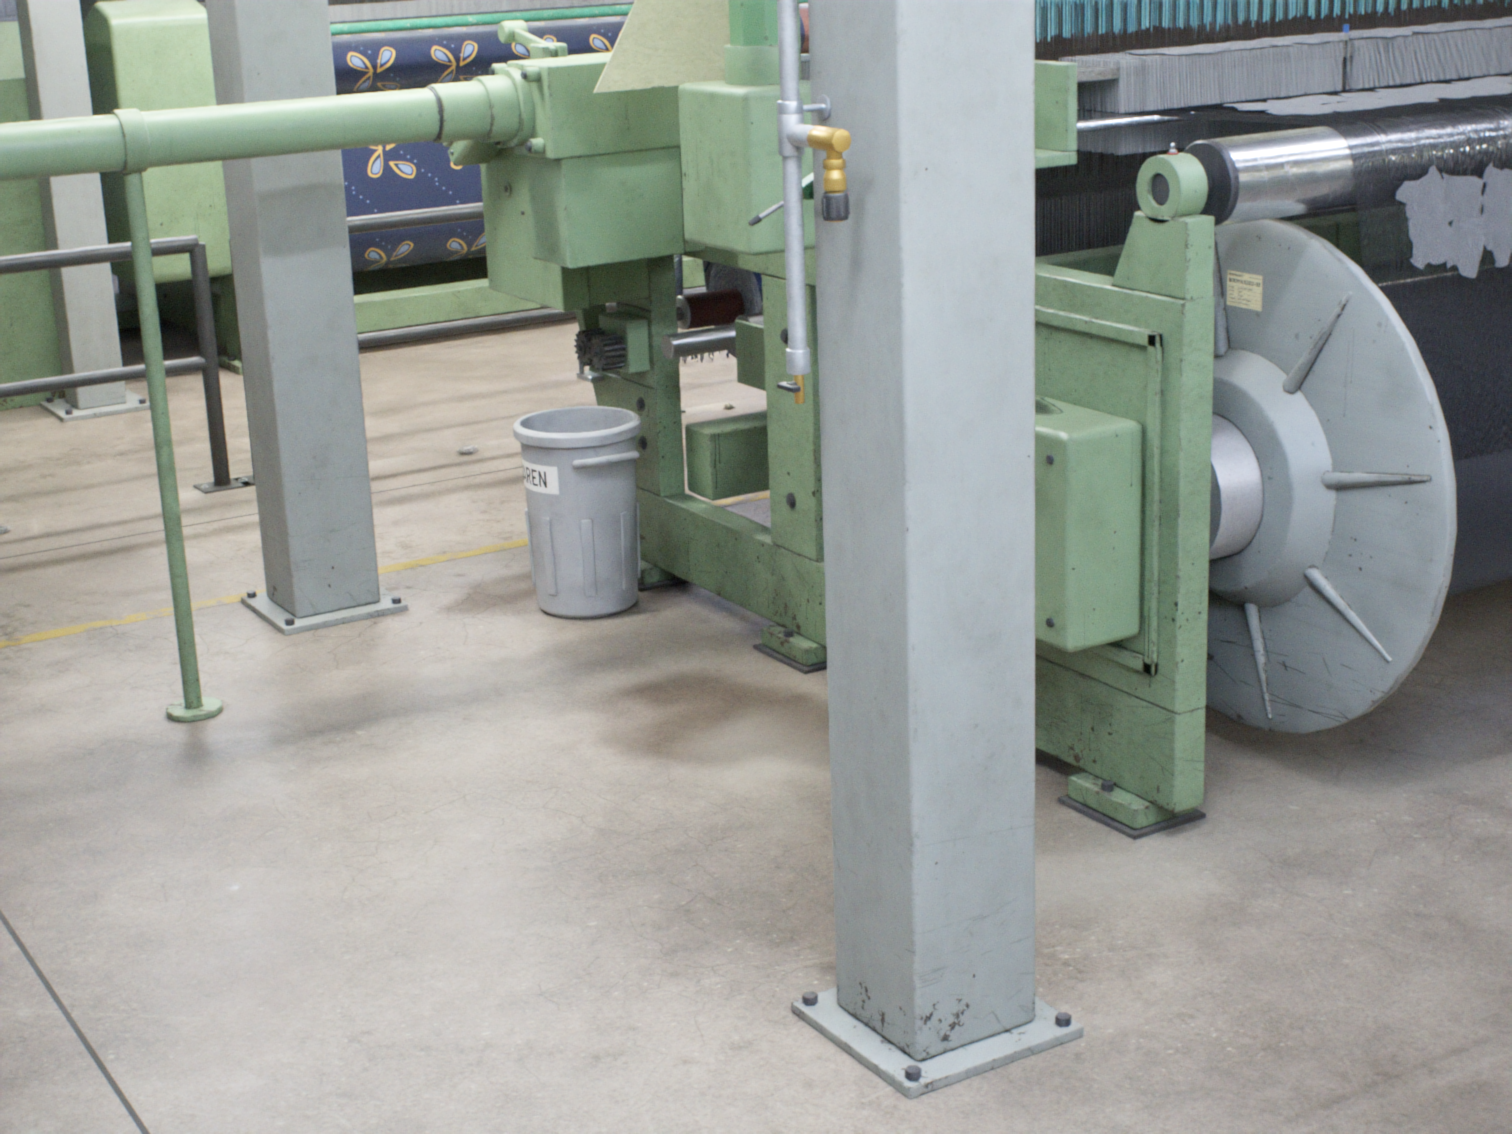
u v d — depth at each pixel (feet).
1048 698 11.343
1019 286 8.065
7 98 20.451
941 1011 8.675
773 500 13.376
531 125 12.973
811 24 8.006
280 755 12.224
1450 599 14.066
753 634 13.914
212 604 14.925
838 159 7.740
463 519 16.752
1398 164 10.439
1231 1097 8.445
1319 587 10.722
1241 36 14.802
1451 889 10.088
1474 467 10.791
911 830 8.409
